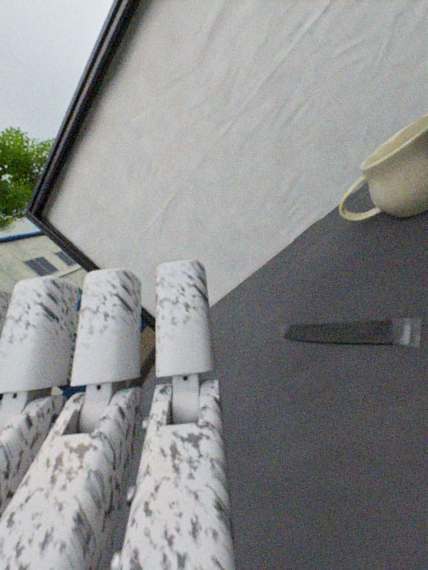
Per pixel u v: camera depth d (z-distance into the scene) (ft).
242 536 0.480
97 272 0.172
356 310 0.734
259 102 1.529
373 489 0.382
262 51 1.408
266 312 1.236
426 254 0.685
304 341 0.814
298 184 1.719
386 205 0.896
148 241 2.170
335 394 0.569
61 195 2.158
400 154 0.755
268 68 1.436
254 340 1.101
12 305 0.165
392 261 0.778
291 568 0.383
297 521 0.428
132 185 1.974
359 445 0.447
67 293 0.183
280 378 0.764
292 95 1.473
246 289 1.848
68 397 16.772
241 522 0.504
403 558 0.304
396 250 0.805
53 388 16.428
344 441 0.472
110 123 1.780
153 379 1.918
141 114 1.716
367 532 0.349
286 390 0.703
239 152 1.699
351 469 0.427
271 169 1.714
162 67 1.555
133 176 1.939
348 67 1.380
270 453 0.581
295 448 0.541
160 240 2.139
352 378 0.566
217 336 1.533
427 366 0.460
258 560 0.427
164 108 1.667
